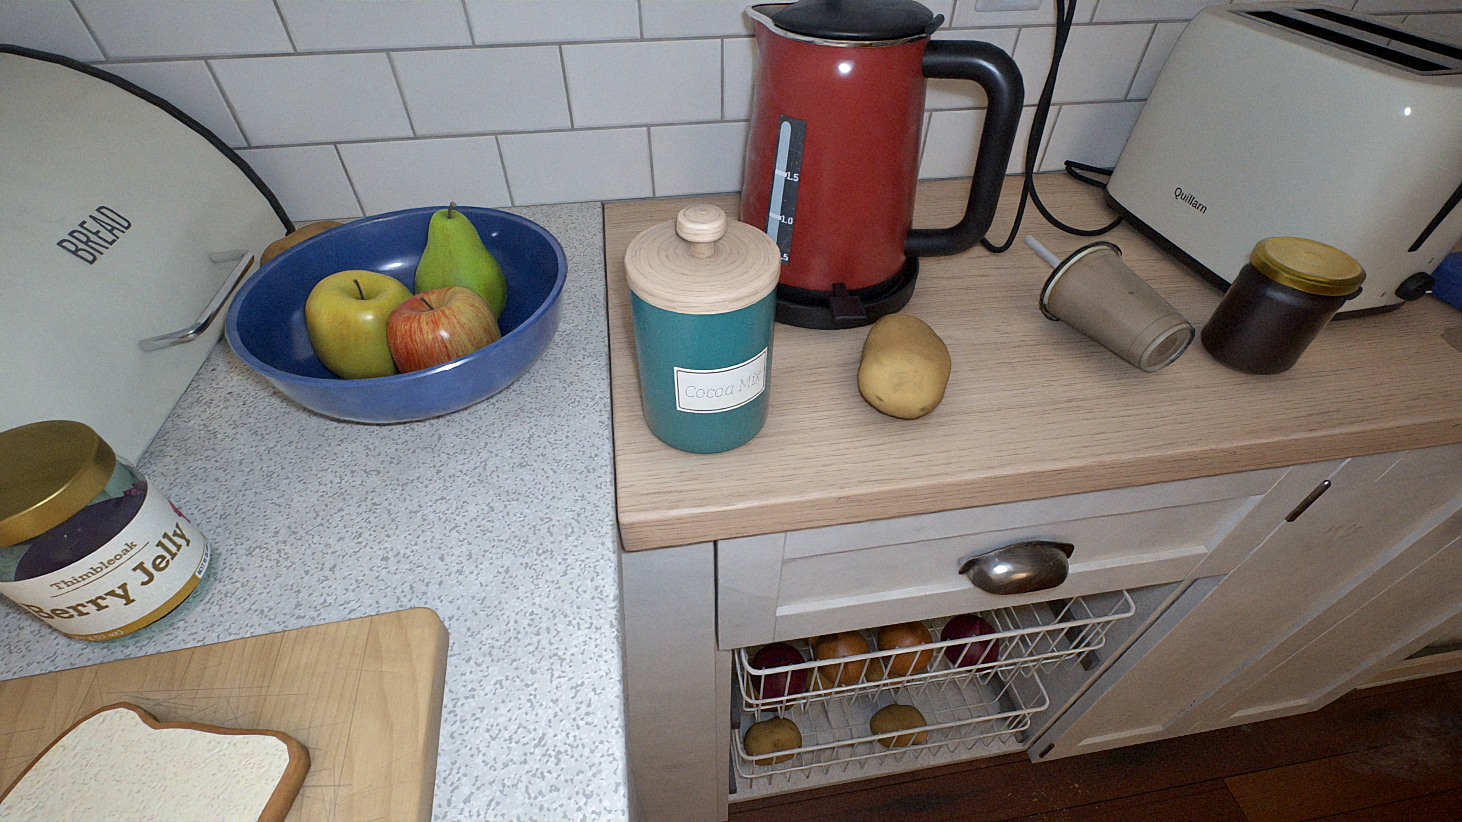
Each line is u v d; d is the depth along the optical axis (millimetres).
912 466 435
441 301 453
